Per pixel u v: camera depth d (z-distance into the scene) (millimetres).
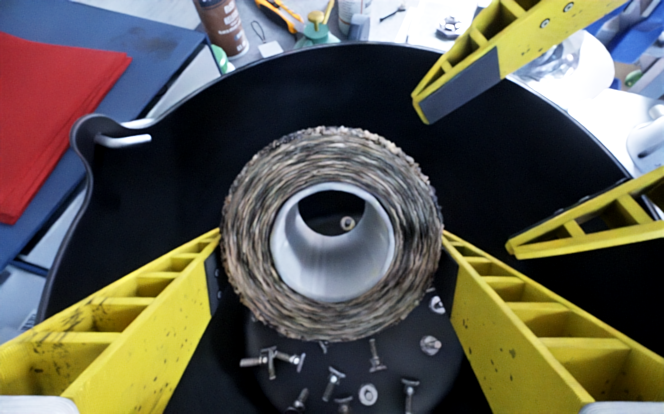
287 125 289
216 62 326
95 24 310
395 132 300
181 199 255
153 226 235
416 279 111
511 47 113
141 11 521
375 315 112
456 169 295
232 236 106
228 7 506
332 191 381
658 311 168
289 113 280
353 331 114
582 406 53
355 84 269
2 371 62
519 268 271
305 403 324
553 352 66
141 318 72
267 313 112
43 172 225
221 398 259
